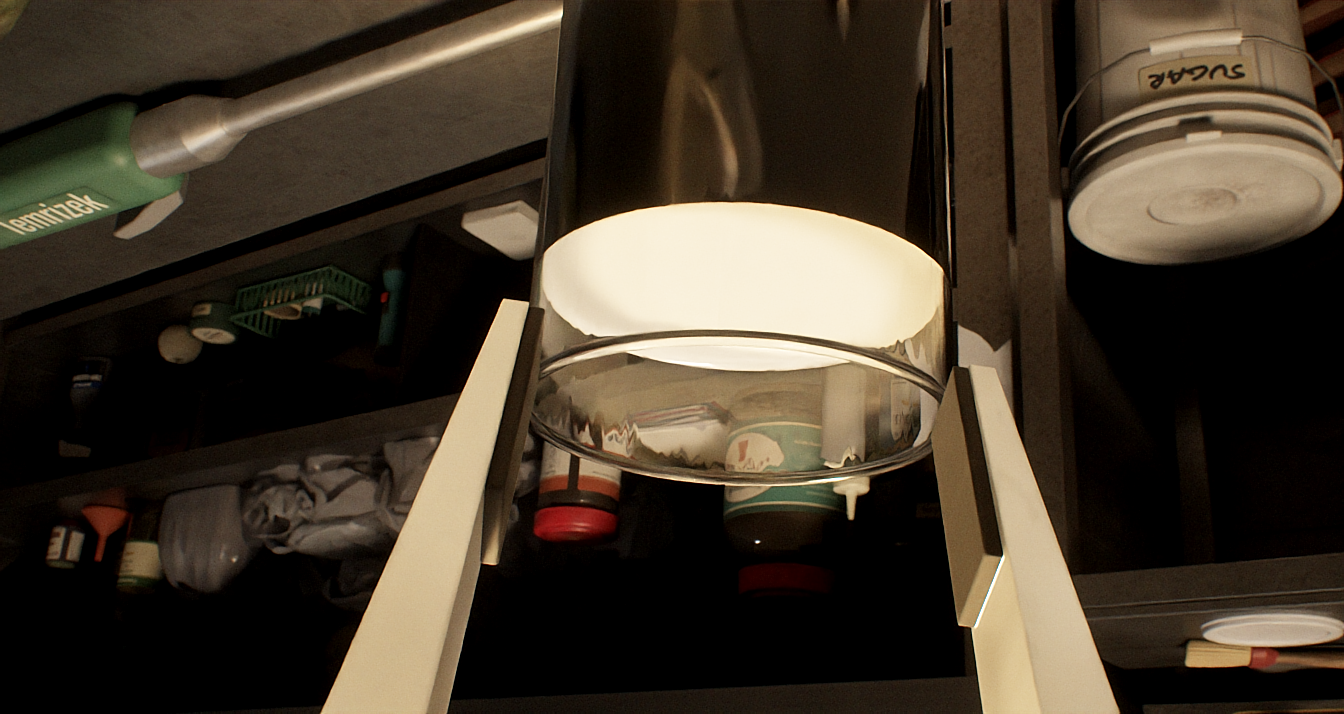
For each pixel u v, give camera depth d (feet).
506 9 1.146
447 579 0.415
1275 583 4.008
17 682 9.333
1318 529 5.998
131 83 1.352
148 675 10.144
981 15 5.508
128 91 1.366
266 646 9.601
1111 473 5.664
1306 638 4.298
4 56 1.318
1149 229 5.305
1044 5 5.244
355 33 1.252
